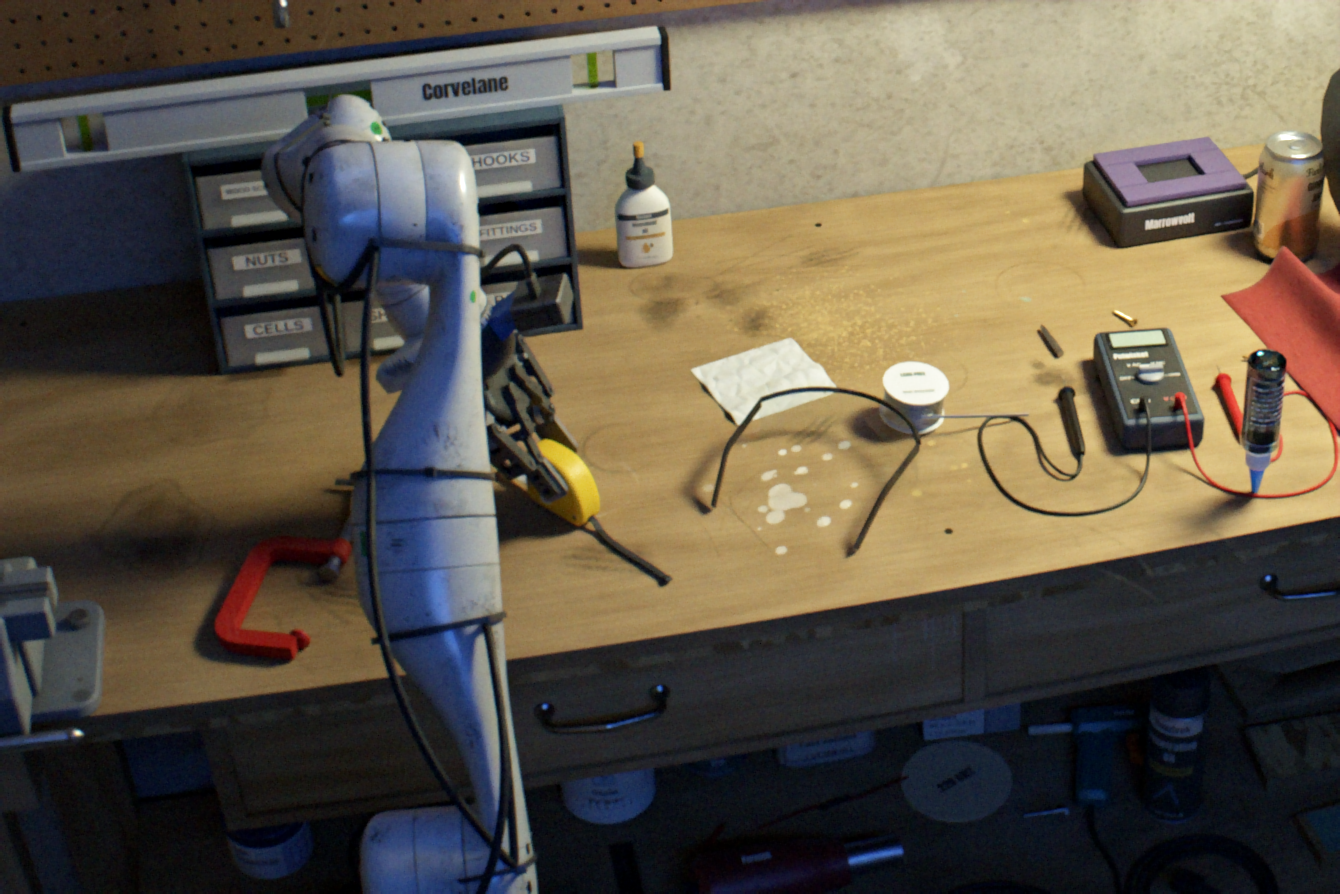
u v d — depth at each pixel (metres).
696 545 1.801
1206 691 2.318
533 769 1.777
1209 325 2.127
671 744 1.812
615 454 1.902
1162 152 2.311
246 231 1.909
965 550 1.815
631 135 2.197
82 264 2.056
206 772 2.366
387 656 1.253
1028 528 1.845
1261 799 2.429
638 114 2.190
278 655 1.635
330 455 1.871
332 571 1.719
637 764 1.803
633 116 2.189
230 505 1.799
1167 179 2.279
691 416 1.958
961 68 2.288
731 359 2.038
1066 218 2.289
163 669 1.615
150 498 1.797
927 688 1.875
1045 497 1.883
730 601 1.742
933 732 2.485
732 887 2.194
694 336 2.068
